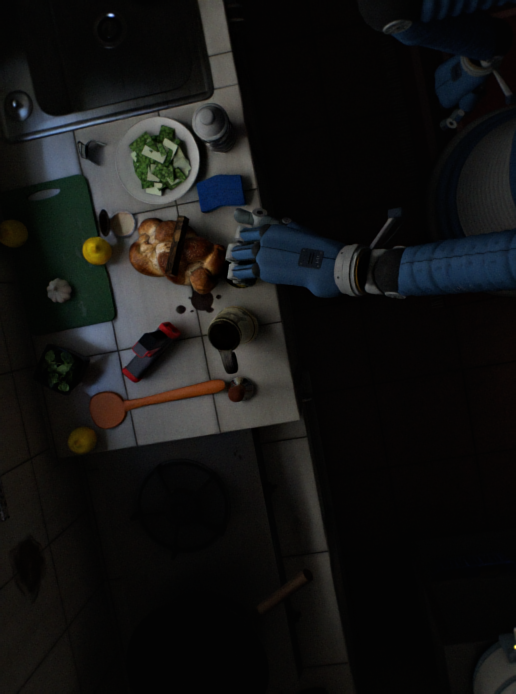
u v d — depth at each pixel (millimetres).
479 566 2006
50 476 1492
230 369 1293
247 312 1403
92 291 1455
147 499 1542
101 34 1586
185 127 1384
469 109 1524
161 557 1554
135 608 1575
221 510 1523
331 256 1087
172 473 1529
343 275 1057
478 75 1393
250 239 1169
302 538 1610
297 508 1604
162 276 1414
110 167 1434
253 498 1513
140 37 1576
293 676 1544
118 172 1412
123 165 1414
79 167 1442
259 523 1517
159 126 1399
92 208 1442
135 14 1572
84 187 1434
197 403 1463
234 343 1372
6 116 1448
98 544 1675
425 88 2089
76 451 1437
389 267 1015
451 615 1838
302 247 1103
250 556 1528
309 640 1633
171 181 1390
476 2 987
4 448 1317
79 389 1493
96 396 1474
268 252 1109
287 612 1564
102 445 1500
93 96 1603
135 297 1456
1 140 1457
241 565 1533
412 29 1054
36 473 1430
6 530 1271
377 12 987
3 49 1434
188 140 1392
